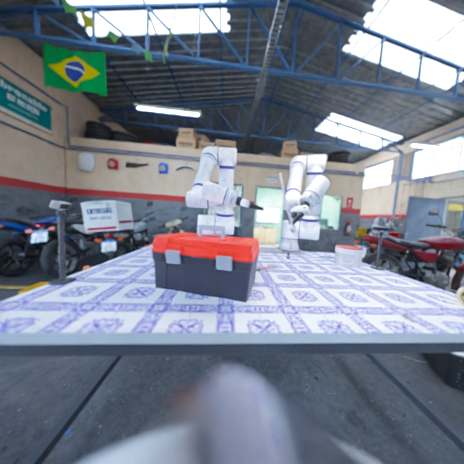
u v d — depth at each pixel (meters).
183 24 3.429
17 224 2.822
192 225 4.760
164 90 5.073
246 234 4.915
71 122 4.457
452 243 2.230
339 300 0.724
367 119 5.723
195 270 0.682
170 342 0.468
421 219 5.116
